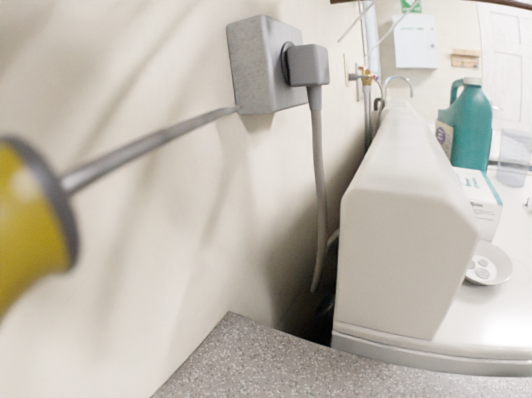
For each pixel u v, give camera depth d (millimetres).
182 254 232
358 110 977
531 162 545
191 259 243
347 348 275
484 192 315
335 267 888
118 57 148
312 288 417
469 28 1342
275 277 427
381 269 206
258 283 374
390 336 233
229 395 197
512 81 1377
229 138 276
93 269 152
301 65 246
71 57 118
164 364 214
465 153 482
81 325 141
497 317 200
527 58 1184
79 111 132
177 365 231
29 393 90
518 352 149
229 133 274
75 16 110
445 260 170
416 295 196
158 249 206
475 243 152
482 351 175
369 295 224
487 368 176
